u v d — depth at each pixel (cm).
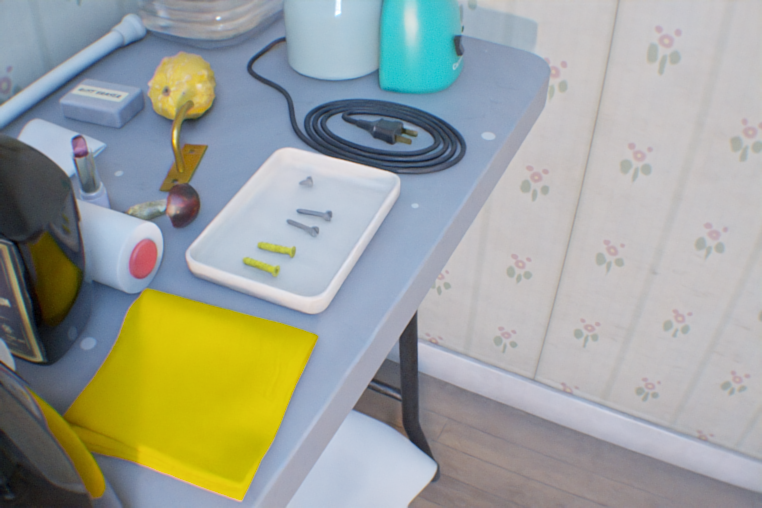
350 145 63.6
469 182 60.4
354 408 134.7
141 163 62.5
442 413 133.8
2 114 65.3
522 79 73.0
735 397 108.6
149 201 55.9
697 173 88.8
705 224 92.8
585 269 107.7
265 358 45.3
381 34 67.0
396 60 68.1
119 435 41.5
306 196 58.5
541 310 117.3
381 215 55.3
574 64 88.0
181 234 55.7
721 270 95.9
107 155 63.5
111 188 59.9
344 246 54.3
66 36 78.6
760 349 100.5
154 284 51.8
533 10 86.0
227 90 71.3
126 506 38.8
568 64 88.4
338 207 57.5
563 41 86.7
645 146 90.3
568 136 95.0
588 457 126.1
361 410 134.3
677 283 101.0
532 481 122.9
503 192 106.1
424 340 135.7
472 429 131.2
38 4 72.8
